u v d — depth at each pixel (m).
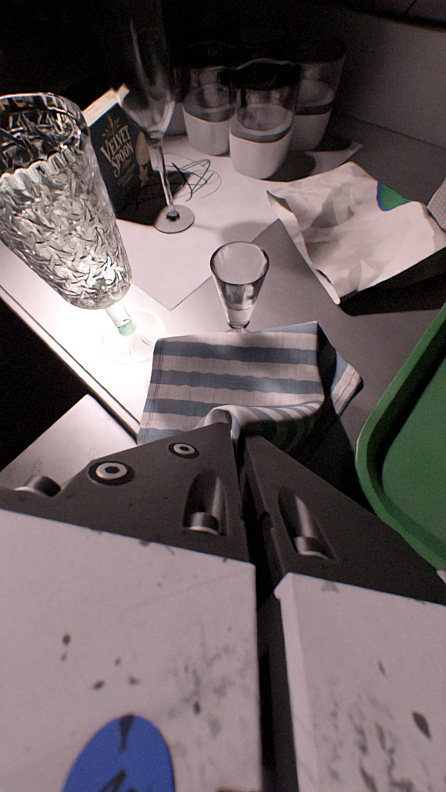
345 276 0.271
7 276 0.325
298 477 0.071
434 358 0.250
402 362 0.256
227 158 0.406
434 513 0.199
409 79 0.370
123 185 0.348
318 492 0.065
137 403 0.250
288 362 0.237
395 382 0.225
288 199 0.316
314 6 0.382
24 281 0.320
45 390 1.263
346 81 0.414
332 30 0.386
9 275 0.325
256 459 0.075
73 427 0.330
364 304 0.286
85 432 0.326
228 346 0.230
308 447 0.226
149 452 0.062
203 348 0.237
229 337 0.228
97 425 0.329
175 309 0.293
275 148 0.346
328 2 0.380
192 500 0.052
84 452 0.316
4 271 0.328
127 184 0.354
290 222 0.332
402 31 0.346
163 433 0.232
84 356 0.274
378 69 0.383
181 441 0.073
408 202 0.281
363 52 0.381
